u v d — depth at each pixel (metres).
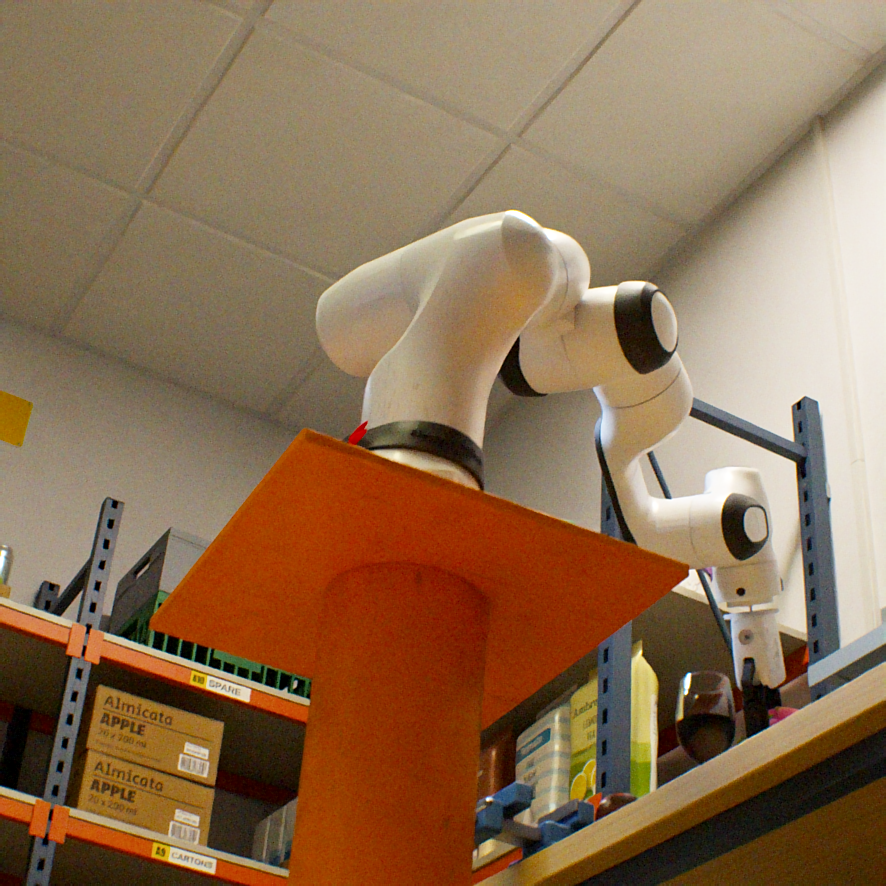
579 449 3.691
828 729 1.444
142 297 3.862
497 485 4.016
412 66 3.219
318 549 1.285
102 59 3.254
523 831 1.857
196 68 3.260
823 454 2.835
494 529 1.243
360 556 1.289
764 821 1.541
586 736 2.418
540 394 1.854
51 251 3.748
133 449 3.969
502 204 3.520
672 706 2.822
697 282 3.472
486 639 1.318
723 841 1.588
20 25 3.190
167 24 3.169
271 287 3.800
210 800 3.118
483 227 1.478
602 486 2.535
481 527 1.242
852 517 2.694
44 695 3.368
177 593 1.362
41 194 3.593
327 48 3.204
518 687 1.451
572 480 3.667
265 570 1.318
